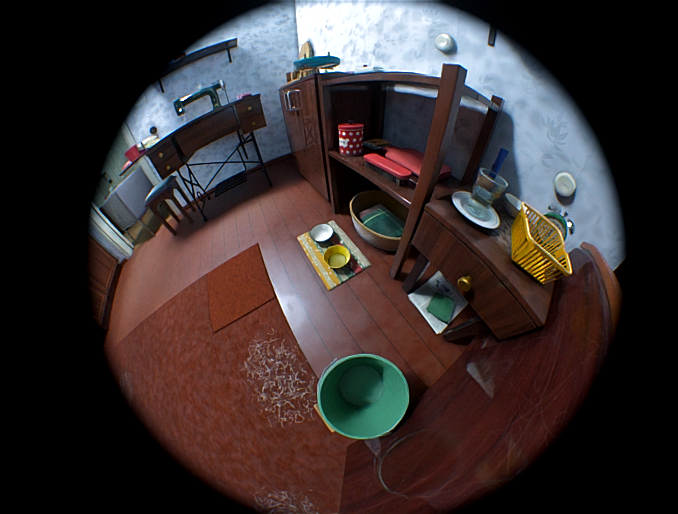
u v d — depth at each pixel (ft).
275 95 3.230
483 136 1.113
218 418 1.139
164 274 2.395
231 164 4.067
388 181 1.615
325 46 1.764
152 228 3.530
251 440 1.066
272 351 1.809
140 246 3.004
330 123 1.819
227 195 3.999
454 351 1.801
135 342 1.338
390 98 1.856
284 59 2.385
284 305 2.196
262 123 2.671
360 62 1.665
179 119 1.913
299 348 1.858
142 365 1.148
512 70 0.460
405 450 0.609
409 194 1.485
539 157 0.810
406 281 2.150
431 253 1.354
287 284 2.384
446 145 0.863
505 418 0.361
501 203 1.256
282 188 3.921
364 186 3.385
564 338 0.384
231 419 1.183
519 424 0.268
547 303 0.654
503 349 0.888
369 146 2.231
